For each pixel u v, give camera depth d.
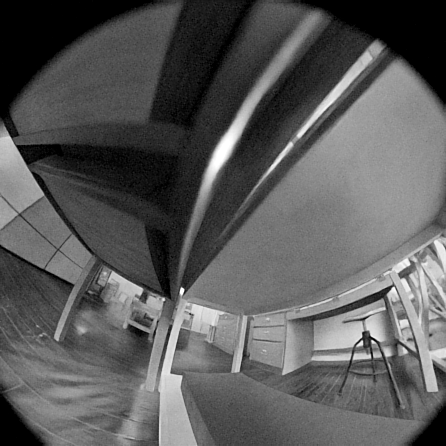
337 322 0.799
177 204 0.080
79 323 0.271
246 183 0.162
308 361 0.742
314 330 1.051
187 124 0.083
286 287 0.334
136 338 0.809
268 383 0.460
